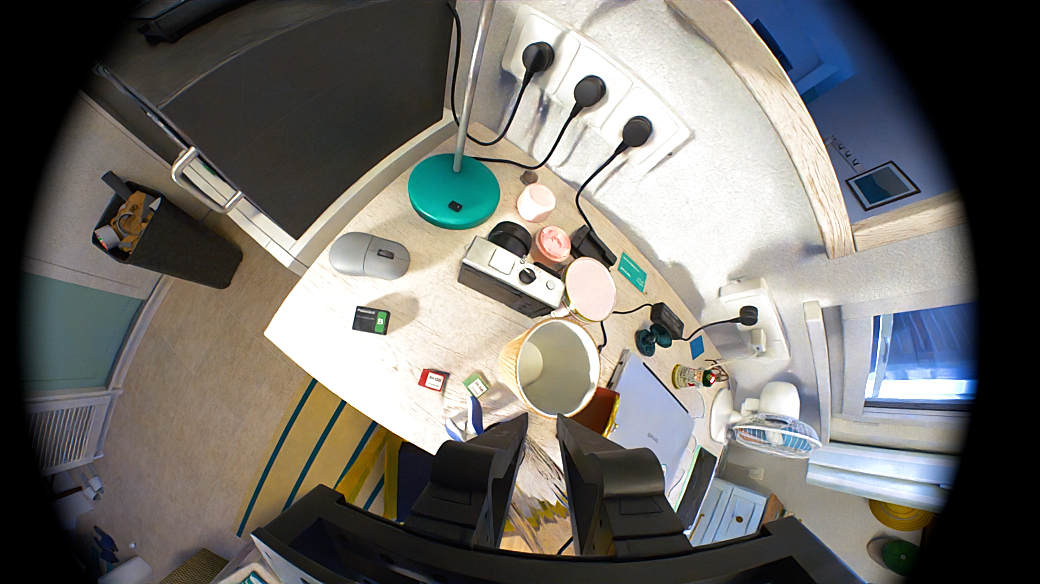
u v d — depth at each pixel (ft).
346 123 0.599
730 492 2.109
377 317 0.821
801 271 0.681
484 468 0.188
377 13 0.331
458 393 0.919
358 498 2.558
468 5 0.533
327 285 0.809
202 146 0.241
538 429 1.002
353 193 0.882
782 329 0.962
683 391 1.381
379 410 0.814
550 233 1.010
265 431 2.284
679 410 1.234
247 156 0.368
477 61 0.480
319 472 2.448
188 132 0.193
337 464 2.559
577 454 0.250
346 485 1.051
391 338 0.868
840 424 1.034
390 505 2.297
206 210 1.960
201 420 1.897
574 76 0.639
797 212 0.533
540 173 1.224
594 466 0.188
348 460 2.622
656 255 1.351
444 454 0.204
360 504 2.549
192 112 0.175
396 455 2.440
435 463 0.197
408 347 0.884
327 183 0.733
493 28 0.613
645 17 0.362
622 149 0.769
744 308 1.026
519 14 0.484
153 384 1.591
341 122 0.577
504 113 1.043
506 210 1.109
